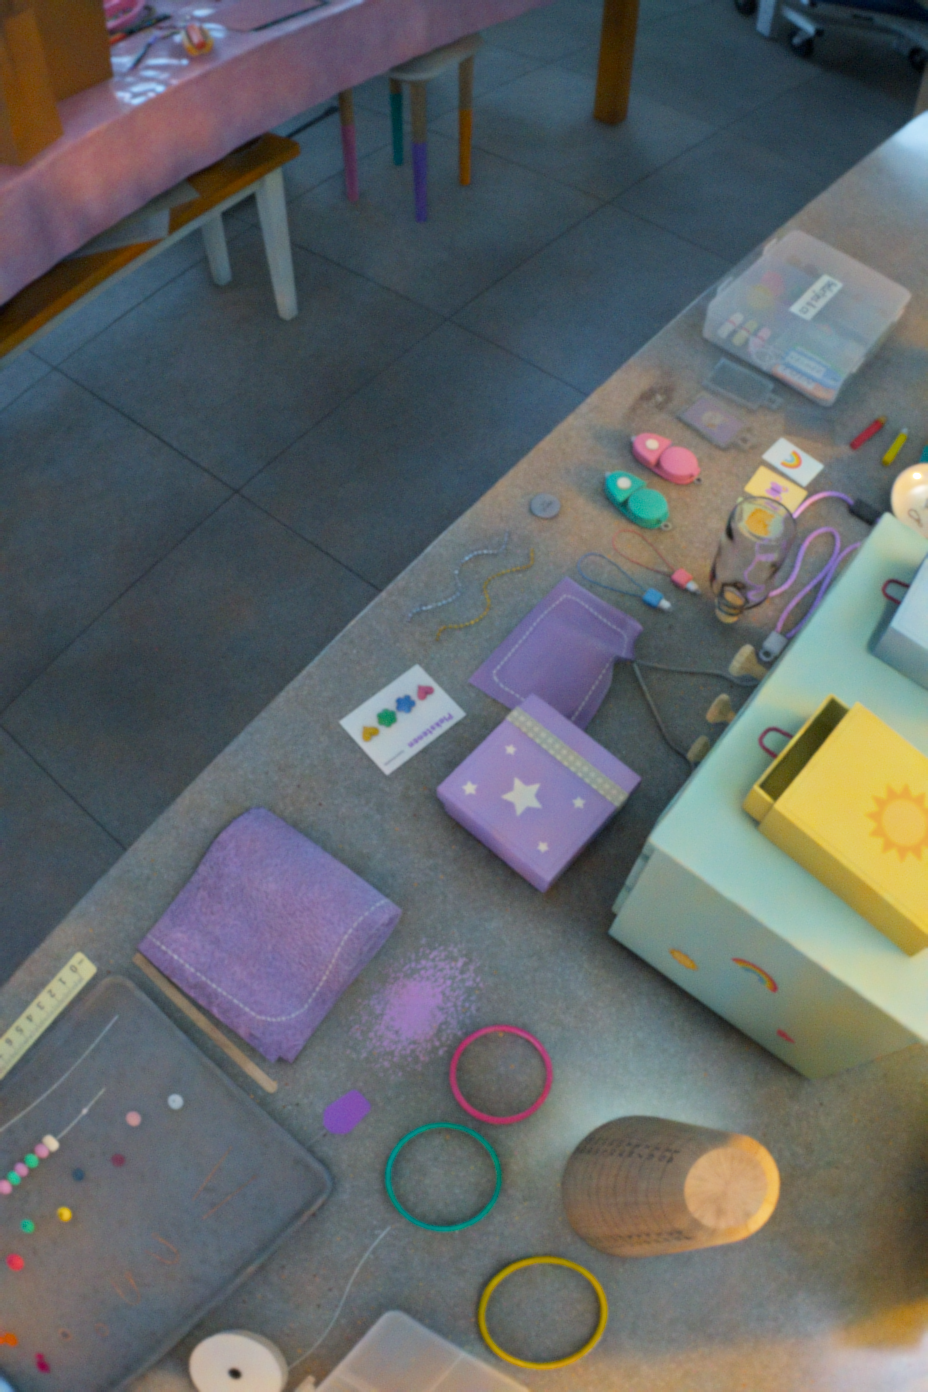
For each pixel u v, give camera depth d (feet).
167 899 1.824
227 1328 1.475
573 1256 1.550
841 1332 1.461
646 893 1.497
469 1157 1.629
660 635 2.081
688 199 7.401
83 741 5.231
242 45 4.302
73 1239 1.522
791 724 1.382
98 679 5.397
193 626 5.547
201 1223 1.552
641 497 2.201
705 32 9.183
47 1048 1.671
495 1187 1.582
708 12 9.545
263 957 1.731
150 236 4.951
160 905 1.818
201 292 6.814
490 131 7.829
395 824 1.896
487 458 6.084
